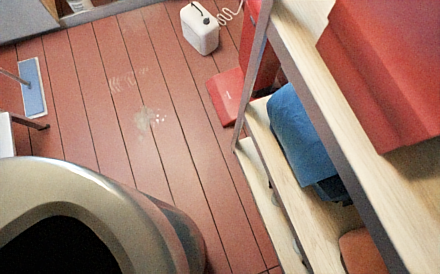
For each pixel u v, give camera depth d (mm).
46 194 370
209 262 1207
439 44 321
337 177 694
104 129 1416
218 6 1676
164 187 1316
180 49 1574
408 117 305
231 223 1260
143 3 1651
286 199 779
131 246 362
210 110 1448
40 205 366
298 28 454
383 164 377
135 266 357
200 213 1276
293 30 452
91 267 1026
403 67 311
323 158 641
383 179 371
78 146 1387
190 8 1388
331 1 472
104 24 1636
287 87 706
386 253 366
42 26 1492
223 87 1408
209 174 1335
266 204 1189
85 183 377
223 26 1626
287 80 1412
